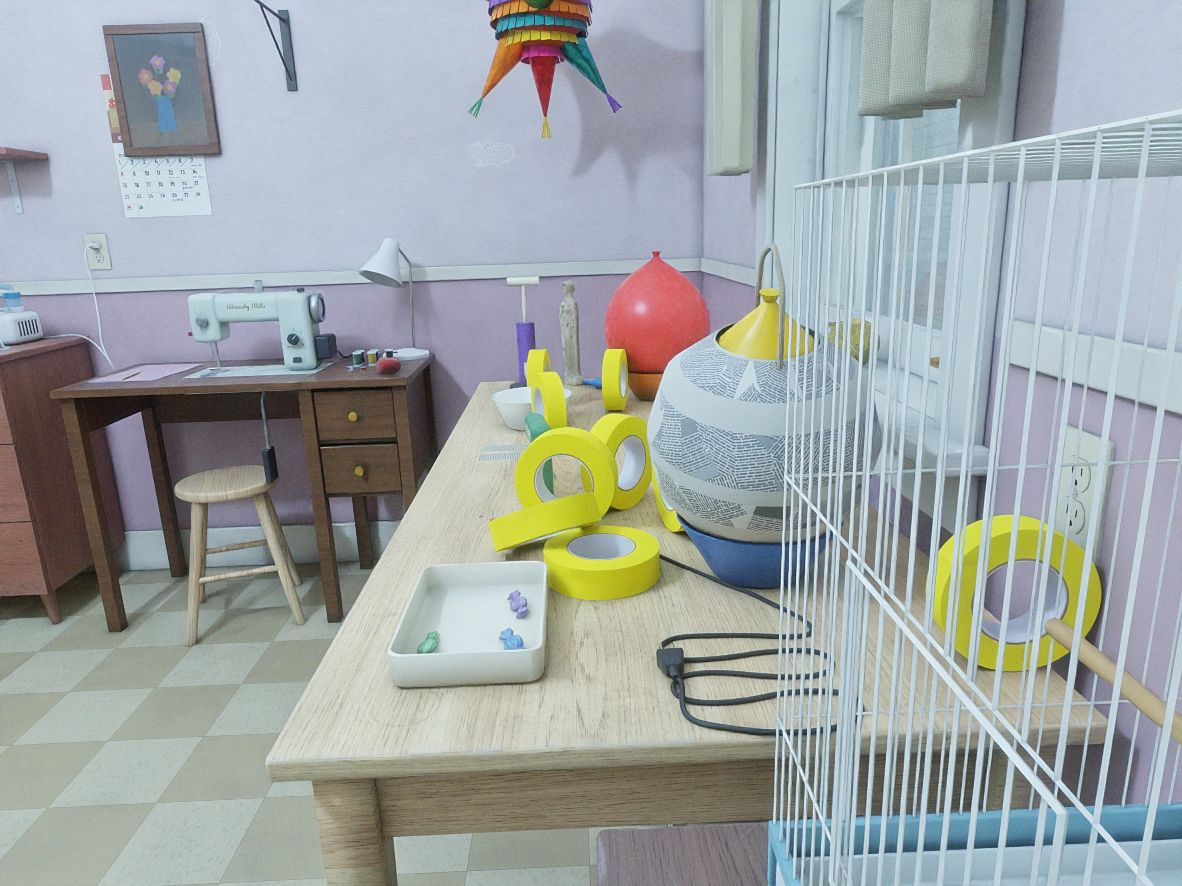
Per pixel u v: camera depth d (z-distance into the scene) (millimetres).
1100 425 684
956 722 214
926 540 1036
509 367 2751
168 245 2616
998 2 780
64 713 2022
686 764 684
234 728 1935
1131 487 649
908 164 244
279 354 2718
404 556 1013
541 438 1039
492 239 2638
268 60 2480
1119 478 663
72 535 2561
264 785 1728
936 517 235
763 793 694
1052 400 751
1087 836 462
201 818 1636
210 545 2876
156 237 2608
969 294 860
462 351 2732
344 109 2523
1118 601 670
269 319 2387
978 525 704
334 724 667
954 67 708
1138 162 263
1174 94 587
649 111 2548
